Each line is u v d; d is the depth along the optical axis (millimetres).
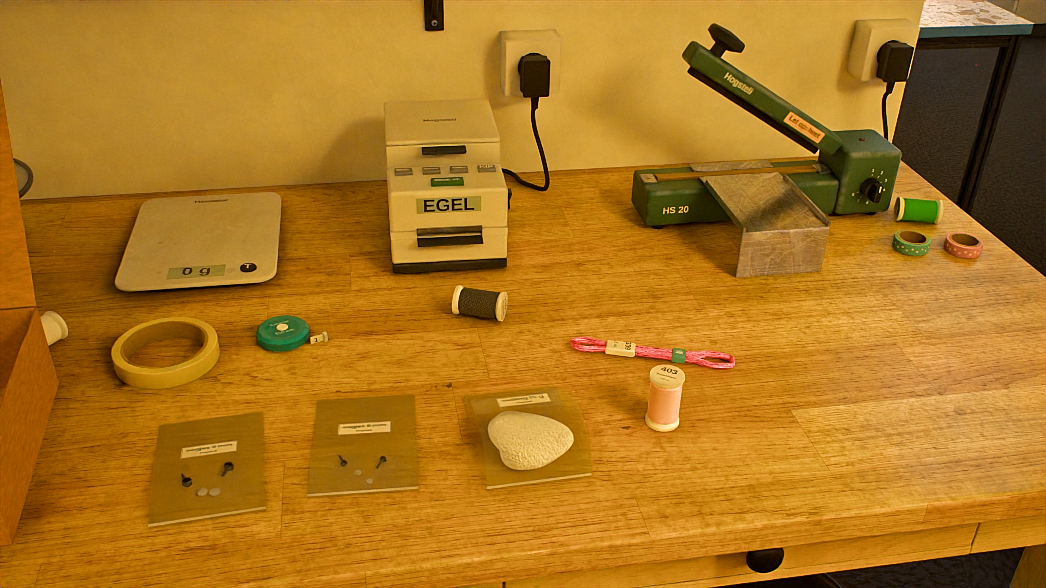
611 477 820
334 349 971
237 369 939
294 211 1227
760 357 975
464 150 1086
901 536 911
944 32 2269
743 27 1295
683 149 1375
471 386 924
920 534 915
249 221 1163
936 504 803
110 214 1210
